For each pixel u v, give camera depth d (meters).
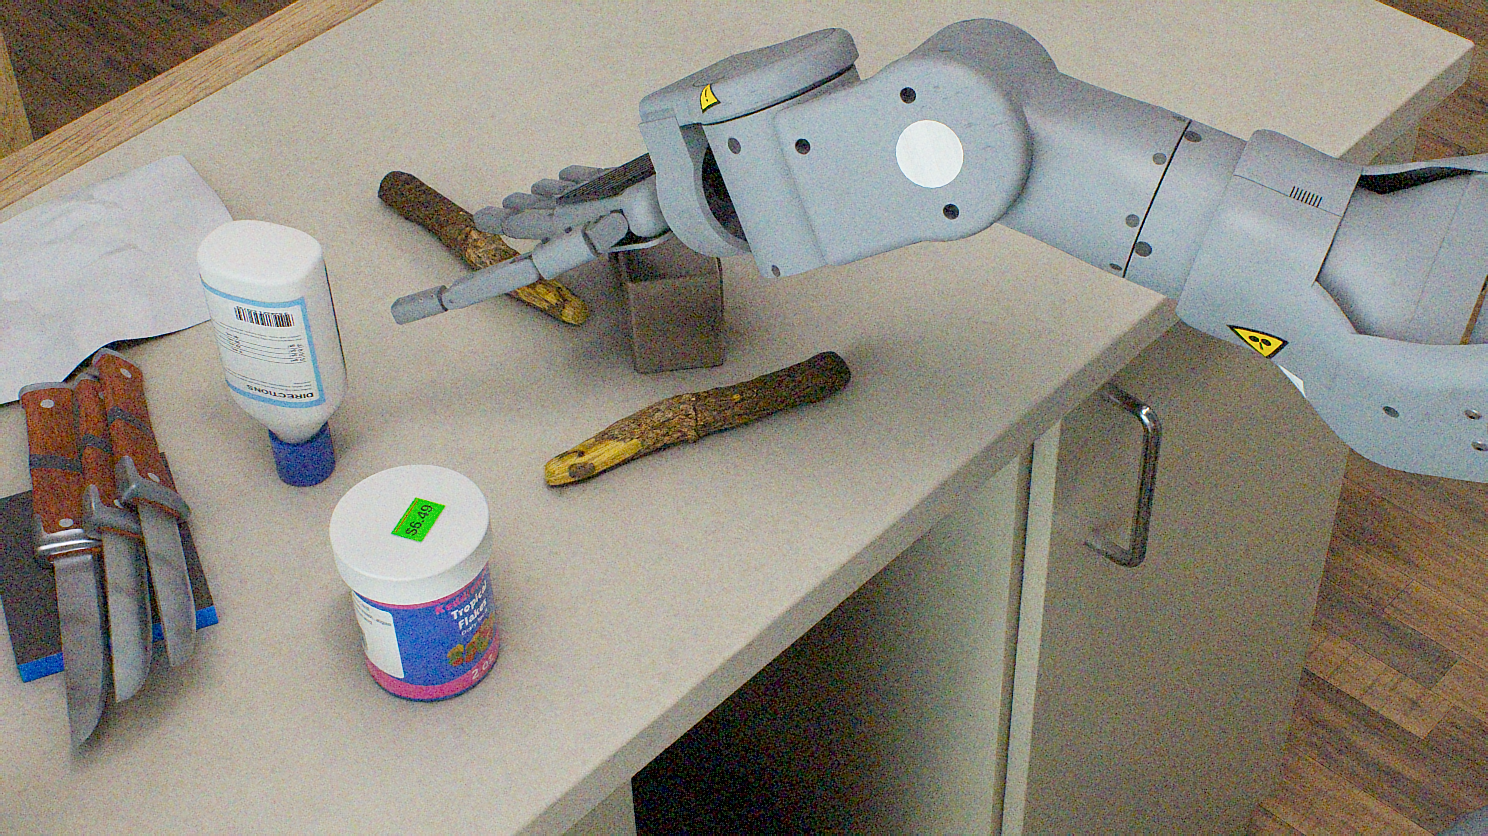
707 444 1.235
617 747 1.088
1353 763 2.183
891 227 1.003
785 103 1.023
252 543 1.191
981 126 0.972
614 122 1.449
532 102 1.467
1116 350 1.296
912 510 1.200
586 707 1.105
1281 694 1.933
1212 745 1.857
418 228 1.377
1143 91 1.457
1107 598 1.534
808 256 1.043
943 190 0.989
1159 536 1.551
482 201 1.394
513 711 1.105
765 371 1.276
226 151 1.439
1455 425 0.939
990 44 1.012
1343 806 2.147
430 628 1.072
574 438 1.241
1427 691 2.244
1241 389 1.536
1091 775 1.676
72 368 1.282
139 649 1.084
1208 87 1.458
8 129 2.690
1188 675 1.732
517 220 1.223
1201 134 0.991
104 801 1.072
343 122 1.458
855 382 1.267
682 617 1.145
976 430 1.237
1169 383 1.440
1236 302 0.977
